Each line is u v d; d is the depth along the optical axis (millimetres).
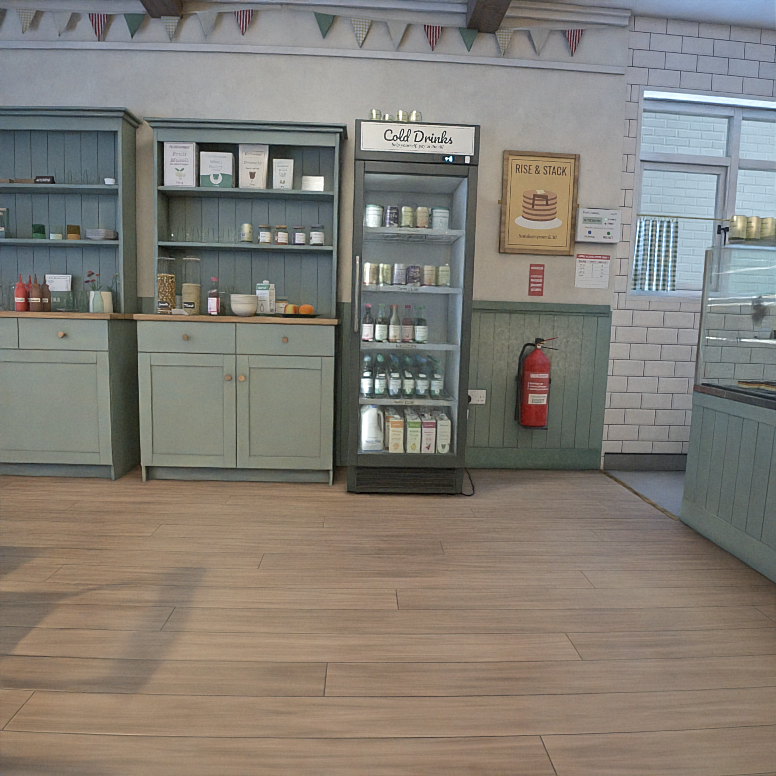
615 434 3542
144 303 3306
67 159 3164
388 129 2645
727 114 3448
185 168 3042
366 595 1869
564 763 1159
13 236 3203
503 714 1309
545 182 3313
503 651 1567
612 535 2455
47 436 2957
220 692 1355
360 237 2702
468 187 2696
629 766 1150
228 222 3253
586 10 3152
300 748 1184
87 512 2530
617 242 3327
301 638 1604
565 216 3344
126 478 3067
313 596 1851
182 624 1650
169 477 3073
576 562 2169
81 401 2942
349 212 3295
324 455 3032
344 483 3118
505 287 3393
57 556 2064
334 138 3048
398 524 2525
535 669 1487
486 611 1786
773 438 2048
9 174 3158
